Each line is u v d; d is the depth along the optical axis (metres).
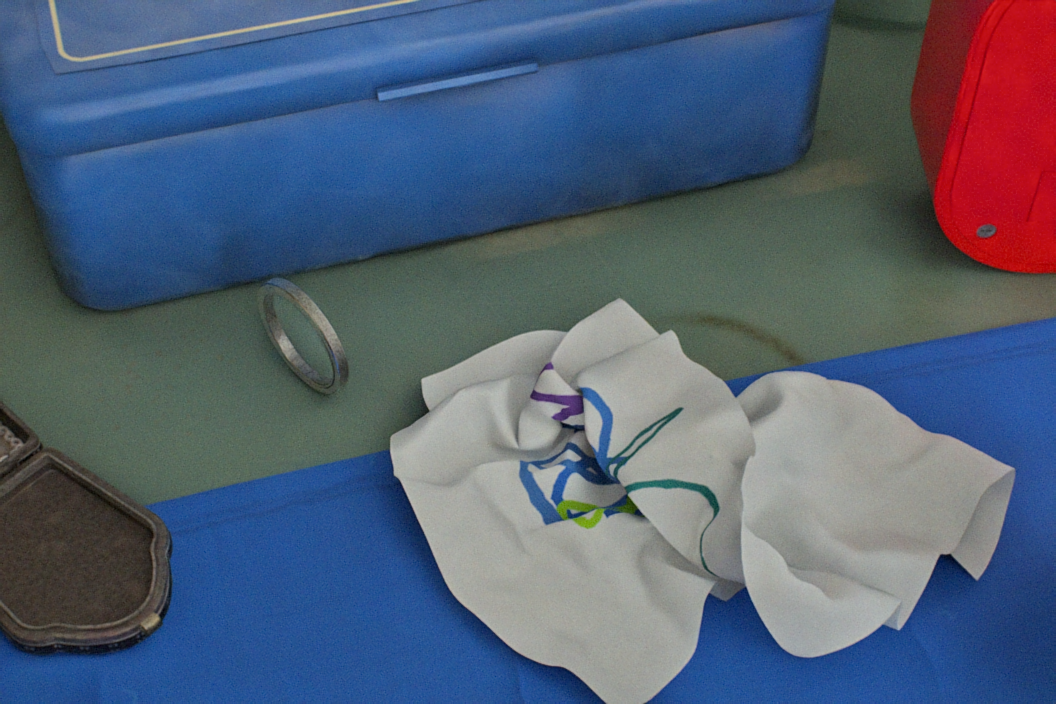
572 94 0.431
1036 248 0.446
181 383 0.429
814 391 0.393
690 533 0.378
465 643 0.378
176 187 0.416
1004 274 0.454
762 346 0.437
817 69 0.453
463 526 0.383
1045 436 0.416
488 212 0.454
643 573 0.386
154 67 0.399
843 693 0.369
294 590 0.387
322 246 0.445
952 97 0.411
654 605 0.383
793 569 0.368
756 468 0.382
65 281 0.436
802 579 0.365
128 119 0.396
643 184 0.463
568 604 0.380
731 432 0.377
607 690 0.361
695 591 0.373
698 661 0.374
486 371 0.421
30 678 0.372
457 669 0.373
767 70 0.445
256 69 0.399
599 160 0.451
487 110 0.427
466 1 0.415
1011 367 0.431
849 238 0.463
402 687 0.370
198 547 0.395
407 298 0.449
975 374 0.429
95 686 0.369
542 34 0.413
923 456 0.392
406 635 0.379
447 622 0.381
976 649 0.376
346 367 0.410
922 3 0.532
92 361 0.434
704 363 0.433
